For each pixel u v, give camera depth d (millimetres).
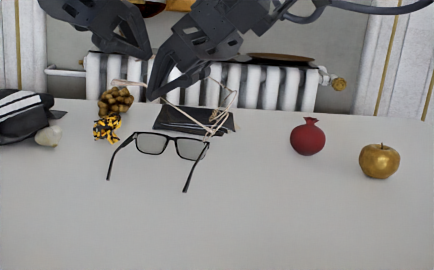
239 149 923
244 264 546
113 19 395
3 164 759
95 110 1097
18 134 888
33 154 810
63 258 527
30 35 1408
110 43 447
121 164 800
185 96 1436
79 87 1494
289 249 586
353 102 1548
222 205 685
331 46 1495
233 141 966
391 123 1211
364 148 839
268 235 614
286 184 778
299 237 616
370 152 821
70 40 1444
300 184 783
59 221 603
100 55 1284
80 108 1102
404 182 831
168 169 797
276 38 1477
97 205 653
